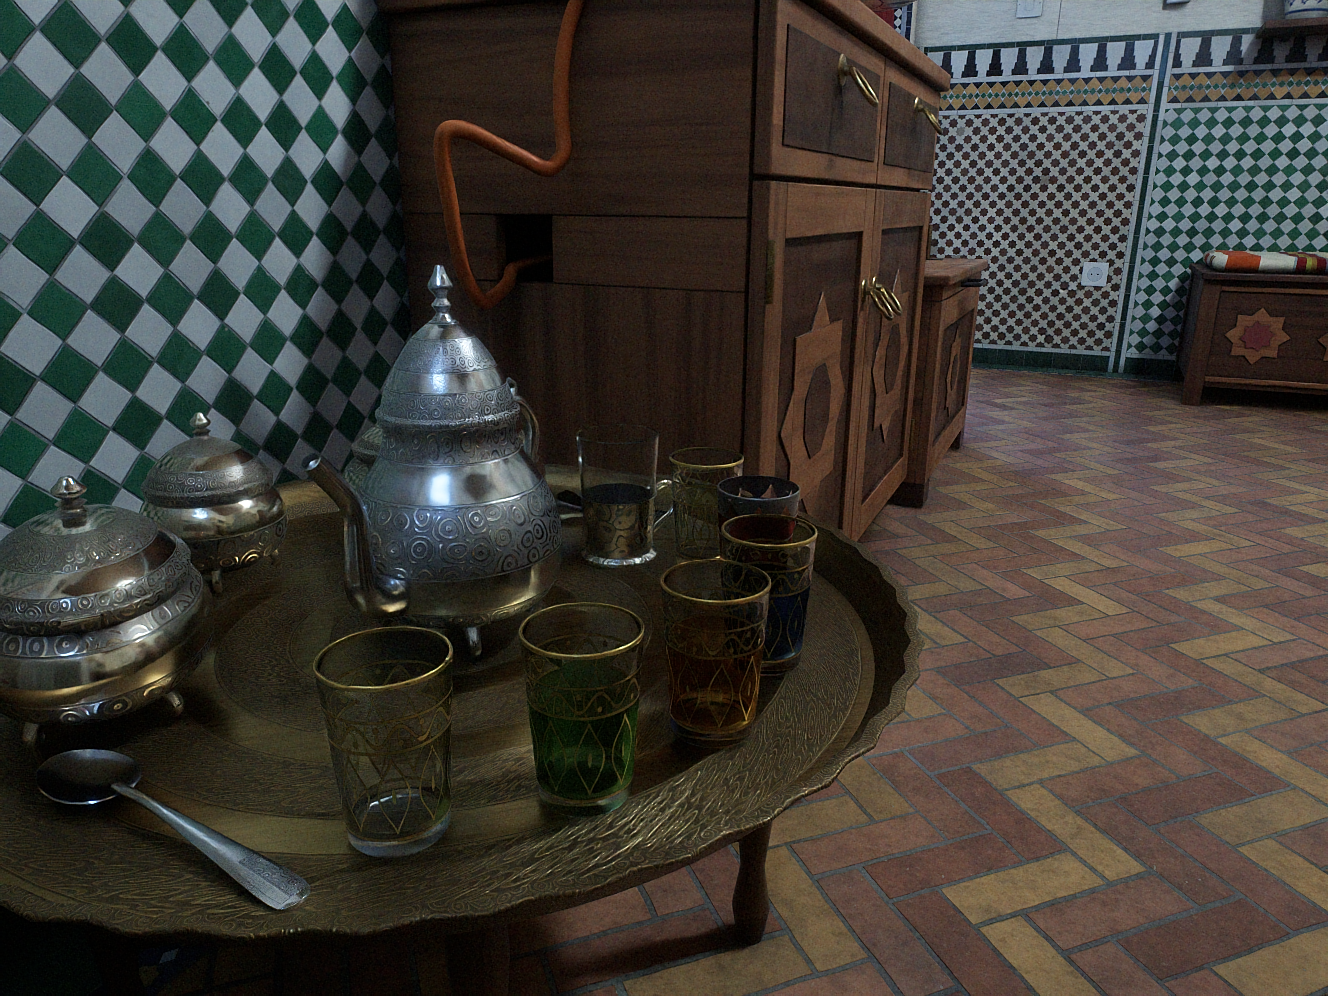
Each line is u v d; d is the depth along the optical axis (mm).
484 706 525
